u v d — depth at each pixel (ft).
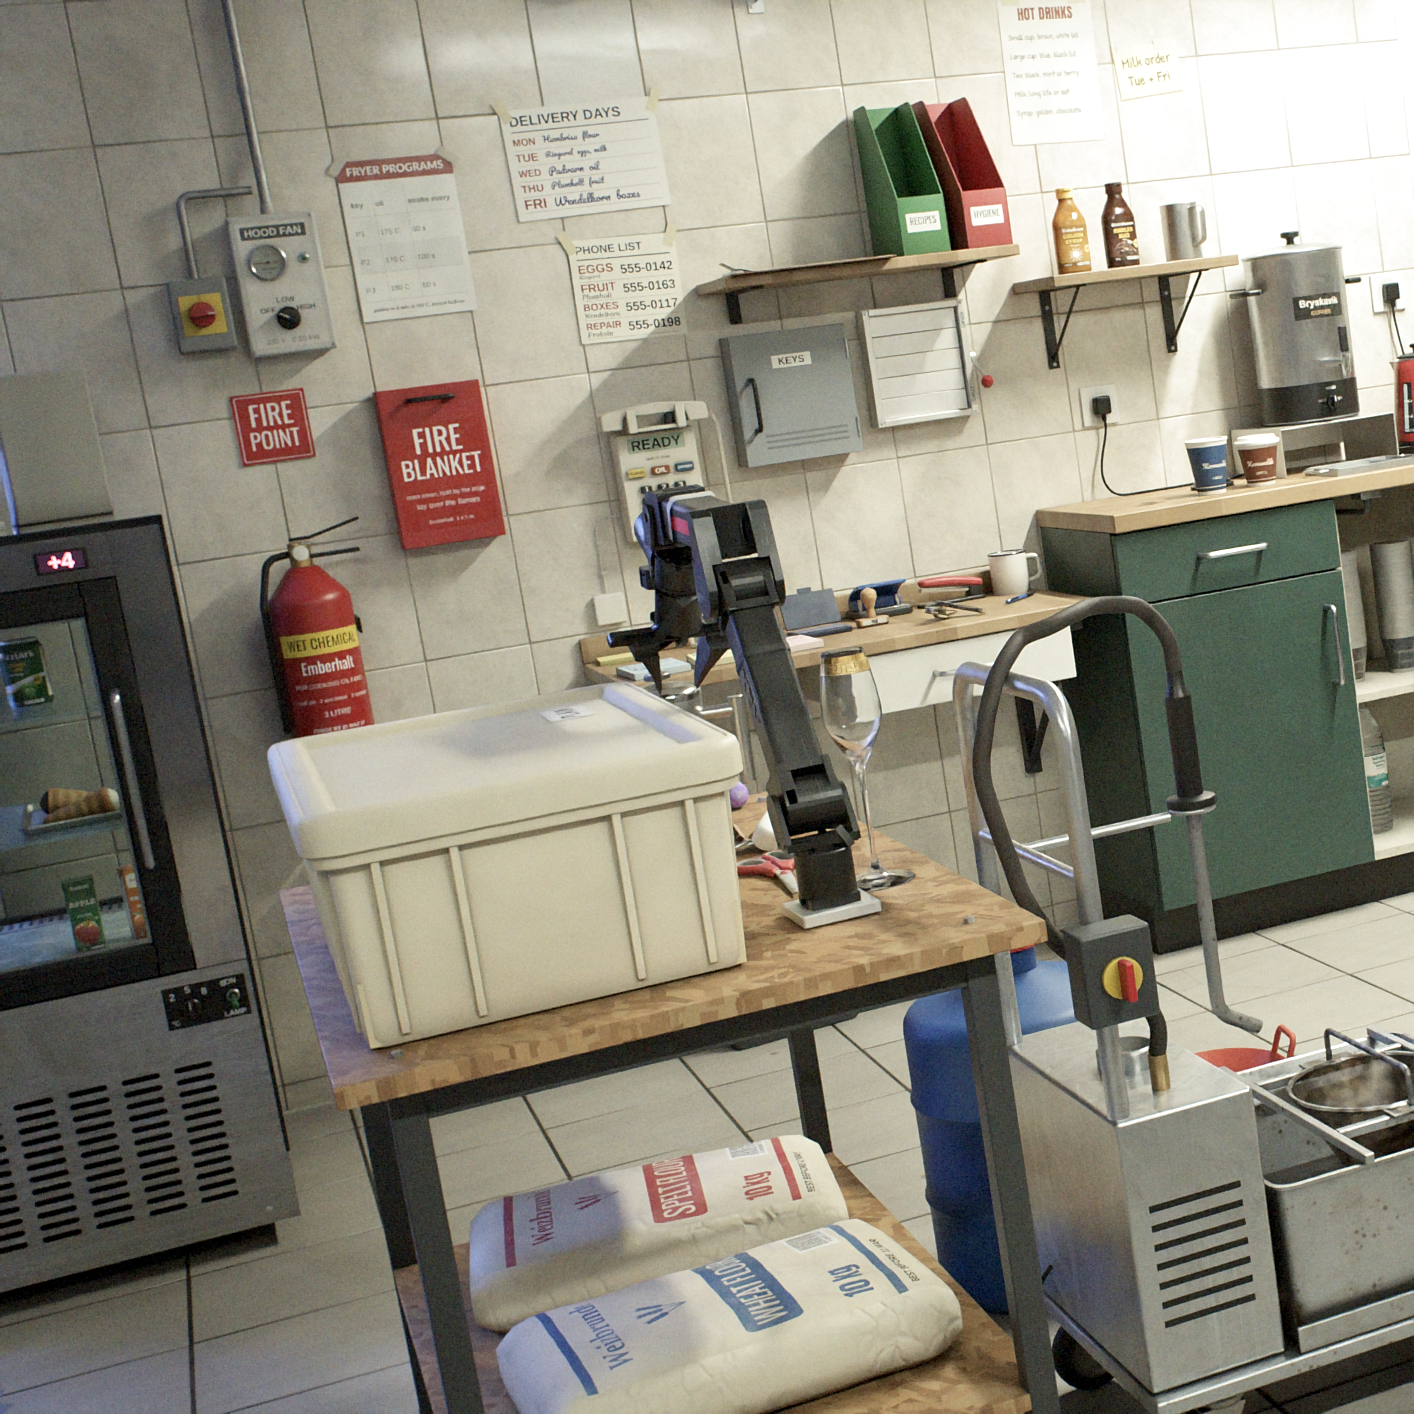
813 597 15.238
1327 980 14.650
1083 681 16.054
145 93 13.747
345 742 8.580
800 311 15.498
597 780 7.119
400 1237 9.764
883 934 7.642
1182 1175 8.193
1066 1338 9.326
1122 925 7.878
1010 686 8.232
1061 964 10.579
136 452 13.921
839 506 15.743
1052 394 16.296
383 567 14.569
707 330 15.255
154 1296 11.814
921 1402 7.910
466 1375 7.073
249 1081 12.149
